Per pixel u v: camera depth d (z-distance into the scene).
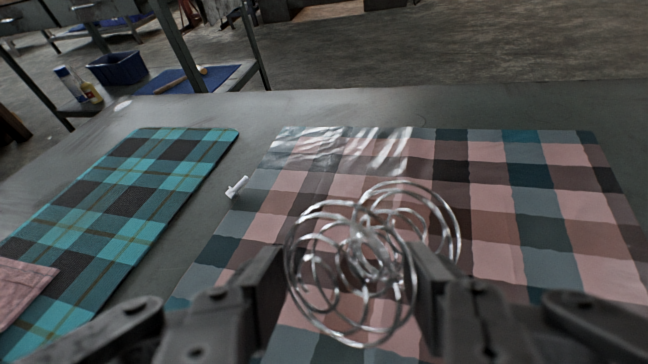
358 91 0.535
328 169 0.398
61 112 1.827
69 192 0.478
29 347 0.294
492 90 0.457
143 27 4.428
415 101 0.477
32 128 2.423
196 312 0.068
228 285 0.082
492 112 0.419
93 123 0.665
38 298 0.336
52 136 2.230
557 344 0.060
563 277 0.247
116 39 4.202
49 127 2.367
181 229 0.374
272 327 0.097
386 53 2.122
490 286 0.071
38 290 0.339
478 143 0.379
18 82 3.563
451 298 0.067
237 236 0.347
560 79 1.500
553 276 0.249
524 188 0.316
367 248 0.302
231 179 0.426
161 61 3.040
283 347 0.250
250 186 0.406
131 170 0.489
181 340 0.050
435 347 0.081
